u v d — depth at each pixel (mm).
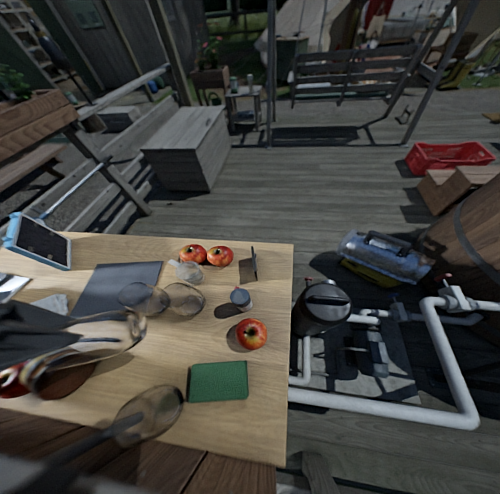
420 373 1025
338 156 2390
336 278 1394
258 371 393
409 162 2152
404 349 1064
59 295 521
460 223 1063
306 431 922
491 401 939
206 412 360
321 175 2177
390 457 853
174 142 1722
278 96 3956
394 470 829
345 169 2211
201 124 1934
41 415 376
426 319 726
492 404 934
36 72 5054
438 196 1649
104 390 393
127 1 3888
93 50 4639
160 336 449
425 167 1956
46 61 6079
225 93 2739
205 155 1874
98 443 266
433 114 2914
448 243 1113
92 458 278
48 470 124
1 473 139
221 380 363
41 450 281
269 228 1743
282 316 457
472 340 1099
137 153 2843
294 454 879
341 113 3192
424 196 1814
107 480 242
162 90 4883
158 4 1646
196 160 1749
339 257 1500
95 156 1357
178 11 4949
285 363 399
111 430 290
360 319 889
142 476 256
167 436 344
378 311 1042
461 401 573
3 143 887
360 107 3288
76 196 2276
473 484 791
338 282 1374
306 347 1007
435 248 1207
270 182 2163
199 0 5909
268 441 331
